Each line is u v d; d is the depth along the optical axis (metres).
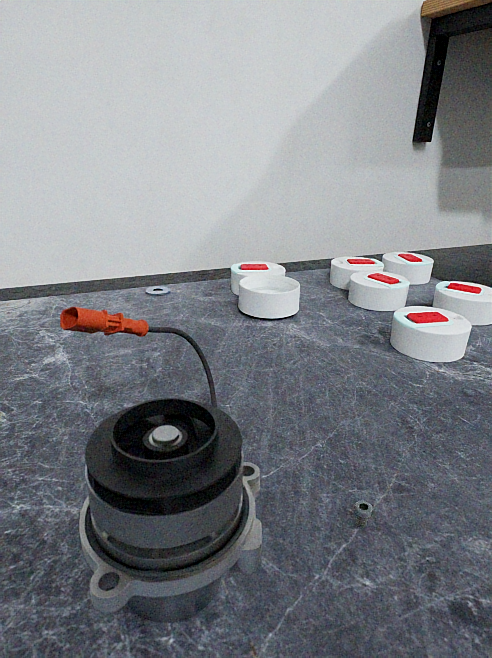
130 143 0.667
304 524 0.269
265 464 0.317
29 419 0.358
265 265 0.655
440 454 0.332
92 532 0.201
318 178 0.810
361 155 0.827
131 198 0.696
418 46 0.791
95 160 0.657
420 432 0.356
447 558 0.250
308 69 0.730
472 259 0.881
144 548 0.193
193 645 0.204
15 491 0.287
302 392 0.406
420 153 0.877
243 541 0.200
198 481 0.178
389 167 0.861
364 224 0.887
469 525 0.271
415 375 0.441
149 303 0.604
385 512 0.279
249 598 0.225
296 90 0.735
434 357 0.465
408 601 0.226
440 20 0.762
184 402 0.219
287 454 0.327
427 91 0.807
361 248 0.907
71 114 0.623
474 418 0.376
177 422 0.228
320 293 0.661
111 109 0.640
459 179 0.940
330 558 0.248
